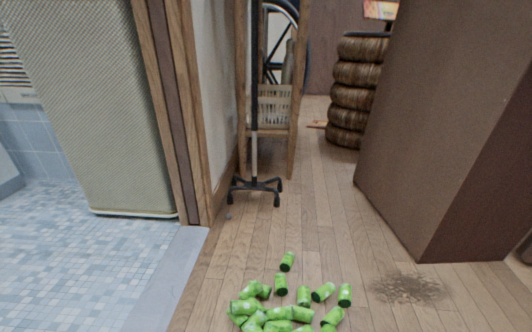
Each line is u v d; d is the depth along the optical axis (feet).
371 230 3.063
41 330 2.050
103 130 2.520
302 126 6.141
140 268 2.571
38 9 1.972
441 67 2.191
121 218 3.225
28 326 2.076
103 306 2.225
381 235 2.992
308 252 2.764
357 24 7.583
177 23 1.889
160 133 2.415
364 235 2.990
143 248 2.799
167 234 2.985
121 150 2.634
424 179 2.449
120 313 2.173
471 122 1.938
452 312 2.197
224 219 3.221
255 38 2.425
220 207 3.430
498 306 2.246
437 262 2.625
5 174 3.530
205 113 2.627
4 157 3.500
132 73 2.186
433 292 2.354
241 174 4.064
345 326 2.091
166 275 2.480
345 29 7.679
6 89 3.195
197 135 2.411
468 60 1.939
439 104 2.231
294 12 4.831
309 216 3.280
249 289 2.156
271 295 2.325
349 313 2.185
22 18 2.017
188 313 2.177
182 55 2.011
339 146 5.153
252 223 3.159
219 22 2.843
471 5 1.895
